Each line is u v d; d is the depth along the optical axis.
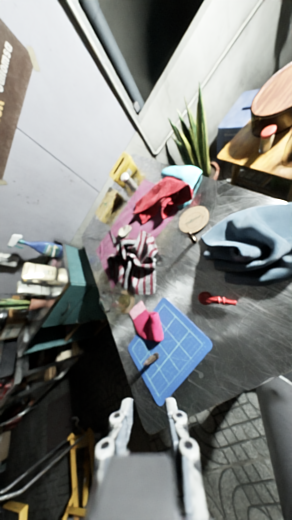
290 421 0.248
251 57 0.782
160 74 1.206
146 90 1.233
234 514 0.655
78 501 1.272
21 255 0.918
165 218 0.453
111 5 0.880
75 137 0.654
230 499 0.674
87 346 1.762
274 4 0.675
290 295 0.228
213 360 0.276
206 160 0.865
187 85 0.727
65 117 0.596
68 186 0.778
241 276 0.269
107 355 1.482
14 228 0.790
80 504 1.249
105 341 1.557
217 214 0.343
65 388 1.863
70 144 0.662
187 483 0.075
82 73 0.539
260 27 0.709
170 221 0.437
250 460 0.662
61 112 0.581
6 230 0.777
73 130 0.635
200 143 0.774
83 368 1.706
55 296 0.800
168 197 0.428
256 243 0.271
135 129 0.749
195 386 0.286
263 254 0.251
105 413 1.310
